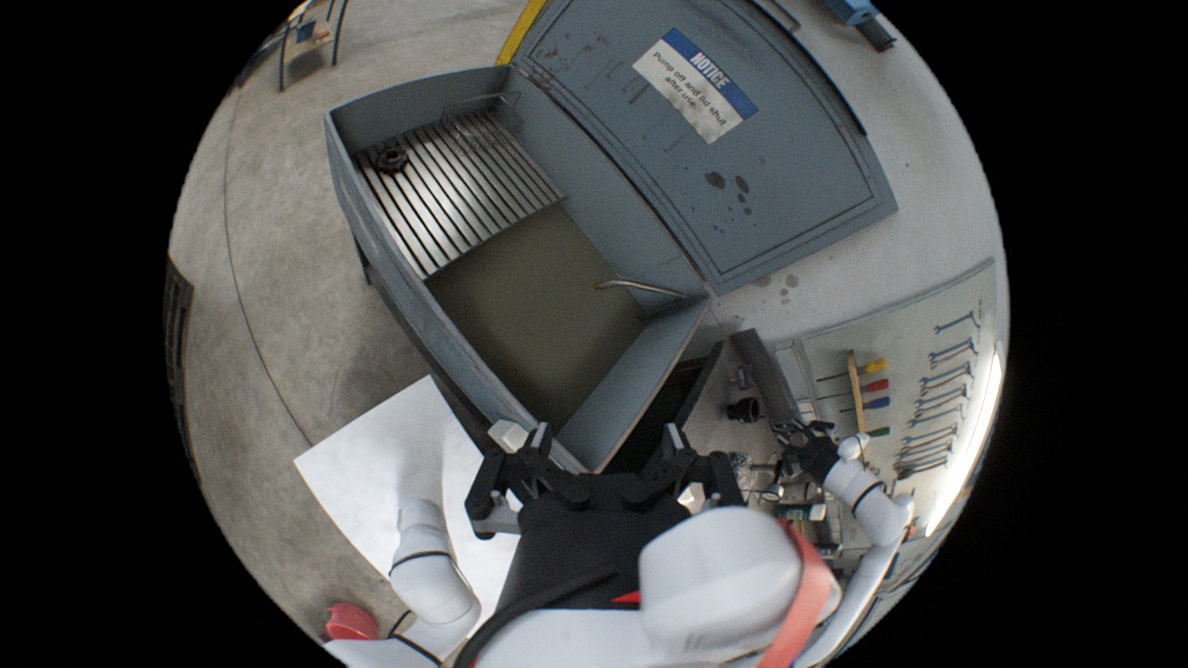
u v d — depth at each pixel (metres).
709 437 0.654
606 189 0.726
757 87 0.378
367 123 0.441
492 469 0.145
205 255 0.424
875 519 0.170
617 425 0.520
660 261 0.765
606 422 0.557
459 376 0.549
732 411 0.698
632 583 0.056
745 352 0.795
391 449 0.444
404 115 0.520
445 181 0.614
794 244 0.527
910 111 0.159
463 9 1.964
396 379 1.063
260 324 0.701
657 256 0.761
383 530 0.368
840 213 0.420
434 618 0.152
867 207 0.366
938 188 0.197
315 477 0.324
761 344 0.741
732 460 0.685
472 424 1.190
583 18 0.439
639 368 0.673
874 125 0.263
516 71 0.612
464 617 0.172
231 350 0.552
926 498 0.372
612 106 0.578
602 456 0.460
